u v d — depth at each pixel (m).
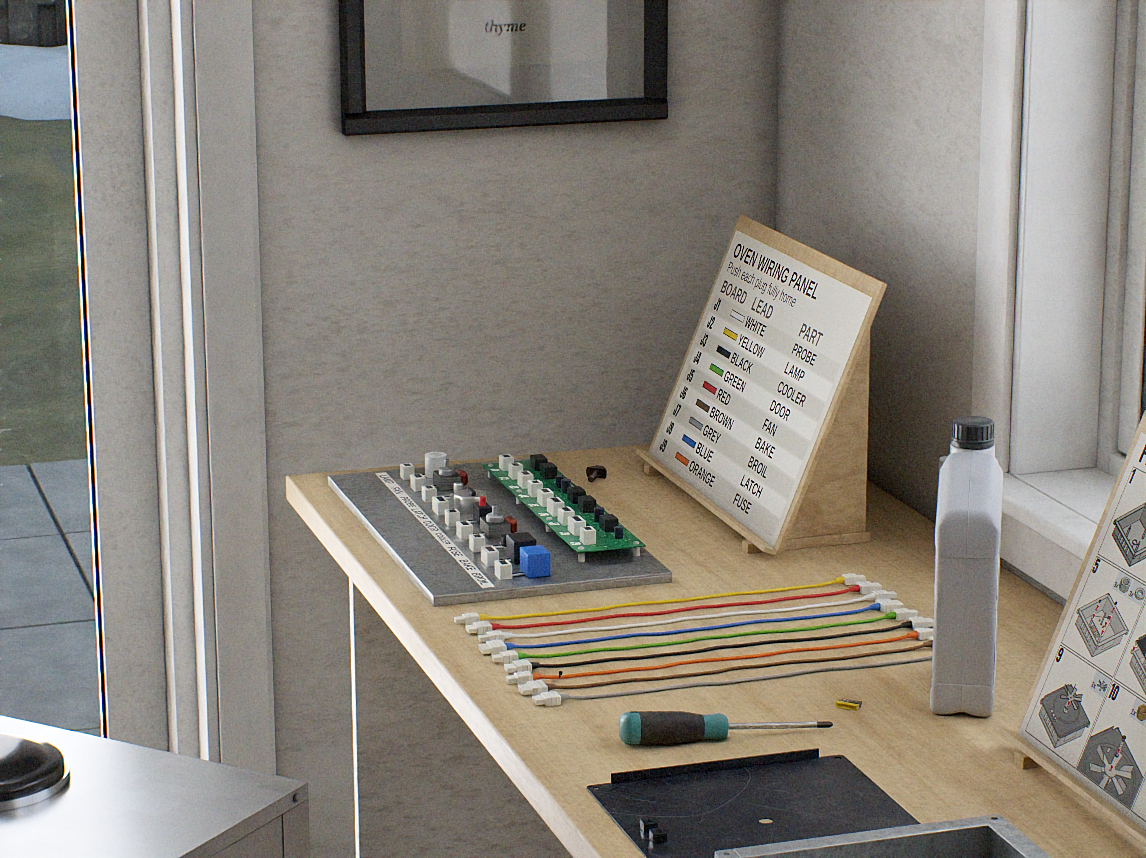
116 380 3.669
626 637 2.944
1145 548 2.535
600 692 2.787
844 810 2.490
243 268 3.533
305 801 2.871
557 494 3.366
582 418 3.737
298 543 3.660
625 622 2.992
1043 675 2.623
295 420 3.618
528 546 3.121
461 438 3.693
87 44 3.554
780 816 2.478
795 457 3.212
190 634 3.715
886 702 2.757
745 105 3.701
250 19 3.464
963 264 3.213
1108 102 3.058
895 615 2.992
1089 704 2.542
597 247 3.686
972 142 3.166
